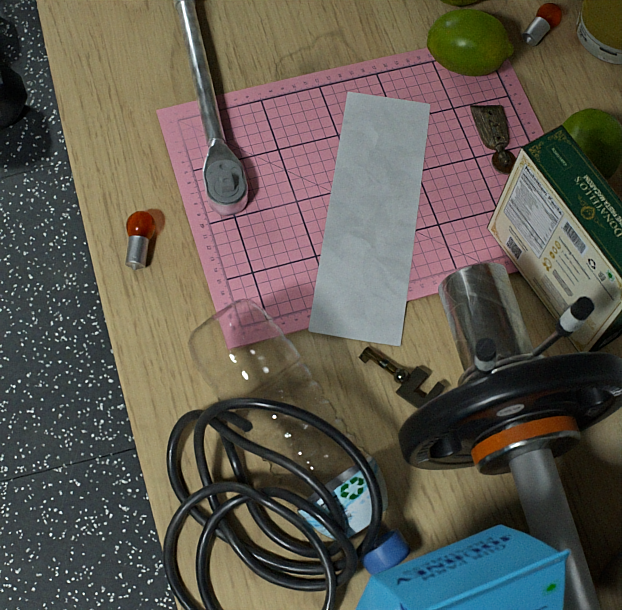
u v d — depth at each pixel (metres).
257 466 0.818
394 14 0.982
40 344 1.705
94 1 0.978
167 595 1.563
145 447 0.820
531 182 0.787
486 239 0.893
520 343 0.753
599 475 0.823
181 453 0.819
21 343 1.704
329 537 0.799
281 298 0.867
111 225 0.890
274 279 0.873
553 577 0.556
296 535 0.799
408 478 0.818
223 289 0.868
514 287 0.881
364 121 0.932
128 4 0.978
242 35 0.967
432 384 0.847
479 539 0.624
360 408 0.838
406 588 0.578
